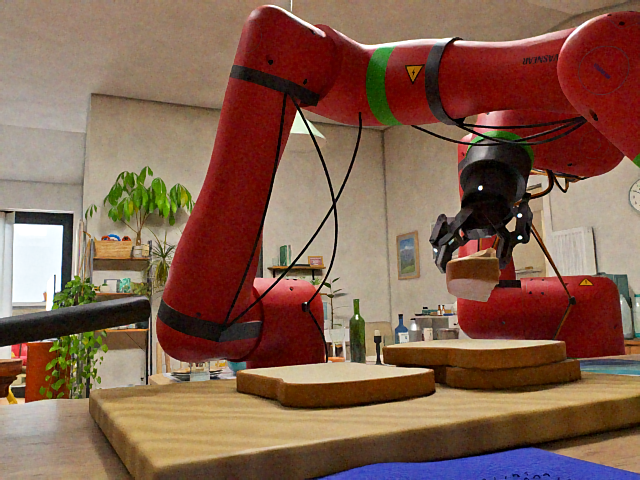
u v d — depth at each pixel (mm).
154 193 5546
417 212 6380
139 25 4419
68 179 7499
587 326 1052
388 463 233
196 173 6067
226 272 775
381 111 837
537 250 8289
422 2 4197
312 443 230
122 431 271
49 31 4475
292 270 6381
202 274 770
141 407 328
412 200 6480
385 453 243
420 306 6269
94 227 5566
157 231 5815
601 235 4168
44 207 7405
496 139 781
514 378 369
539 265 8245
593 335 1047
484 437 269
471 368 365
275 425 264
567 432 295
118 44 4717
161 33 4553
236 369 2212
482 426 269
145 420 286
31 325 363
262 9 737
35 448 309
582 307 1058
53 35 4539
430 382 354
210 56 4980
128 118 5844
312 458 227
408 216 6546
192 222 785
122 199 5712
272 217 6365
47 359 5314
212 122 6218
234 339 813
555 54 658
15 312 9466
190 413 303
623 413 317
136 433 255
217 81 5515
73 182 7563
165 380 2153
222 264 771
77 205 7576
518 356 367
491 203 812
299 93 768
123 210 5702
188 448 223
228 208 767
